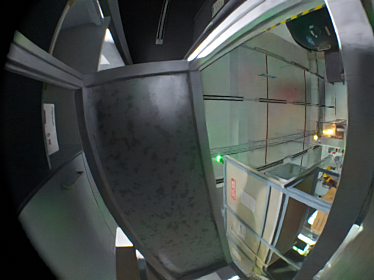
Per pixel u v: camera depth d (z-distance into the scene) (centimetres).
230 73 355.2
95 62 40.0
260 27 18.1
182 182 47.7
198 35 191.5
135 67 33.6
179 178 47.0
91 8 23.6
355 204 8.2
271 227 123.1
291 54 495.3
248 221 159.6
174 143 45.5
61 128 32.5
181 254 47.9
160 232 43.1
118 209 32.9
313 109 589.9
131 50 167.1
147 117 40.3
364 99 7.5
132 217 37.4
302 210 147.2
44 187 8.0
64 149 28.6
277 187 116.3
